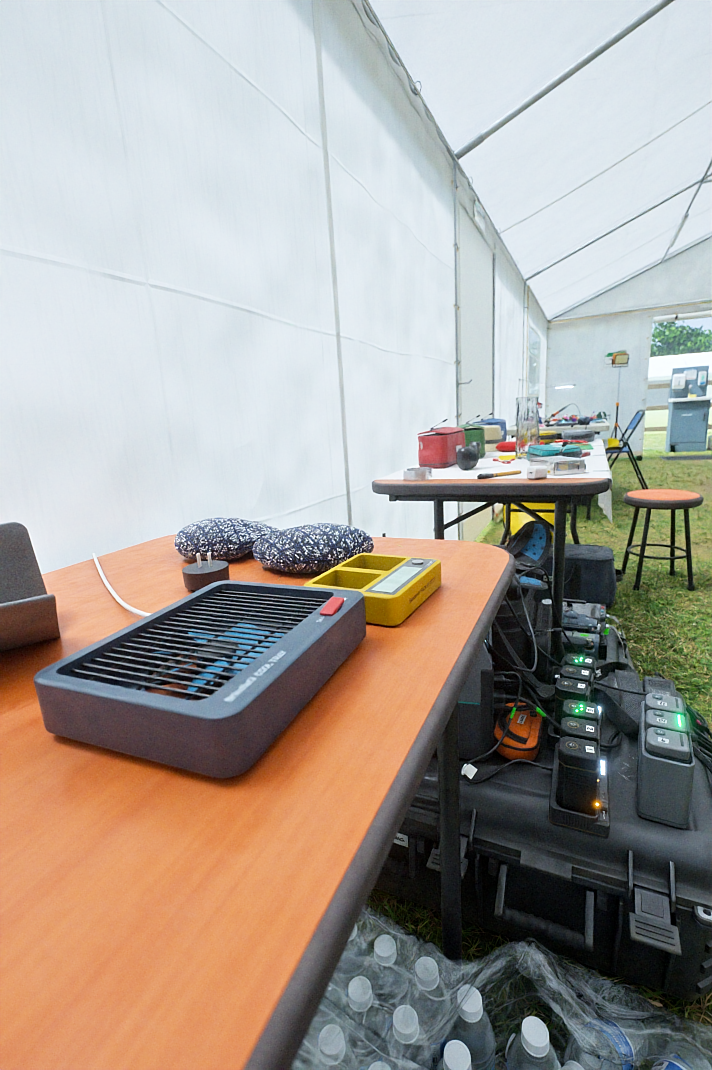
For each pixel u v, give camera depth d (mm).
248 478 1140
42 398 705
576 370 7812
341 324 1514
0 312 649
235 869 211
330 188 1415
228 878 207
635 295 7296
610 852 739
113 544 821
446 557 637
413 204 2056
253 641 374
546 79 2354
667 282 7108
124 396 828
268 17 1131
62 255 723
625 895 725
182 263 931
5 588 424
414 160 2051
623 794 800
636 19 2139
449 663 370
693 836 716
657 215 5066
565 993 808
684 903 692
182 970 173
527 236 4148
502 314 4091
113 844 228
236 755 254
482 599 489
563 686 885
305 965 173
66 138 720
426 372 2312
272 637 350
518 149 2821
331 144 1413
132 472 849
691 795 790
